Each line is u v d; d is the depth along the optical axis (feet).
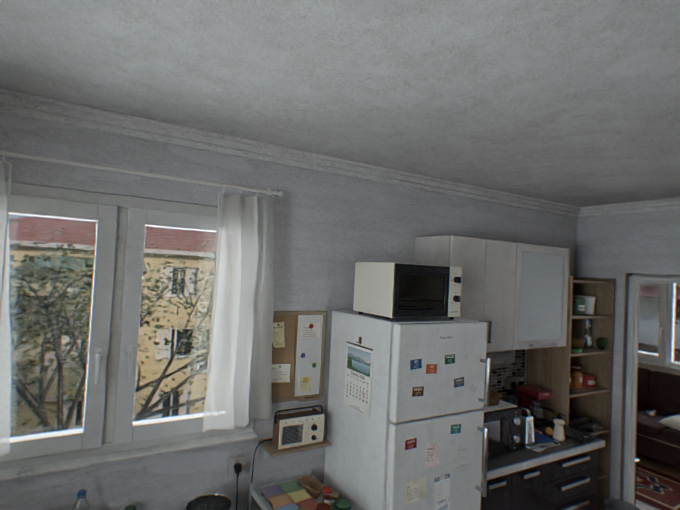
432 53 4.157
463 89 4.918
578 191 10.128
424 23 3.672
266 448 7.294
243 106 5.780
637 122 5.684
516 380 10.972
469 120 5.878
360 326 7.389
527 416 9.063
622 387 11.287
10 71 5.098
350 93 5.178
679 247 10.380
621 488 11.257
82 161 6.262
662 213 10.716
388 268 6.970
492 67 4.378
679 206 10.373
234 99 5.554
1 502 5.823
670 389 17.338
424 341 6.762
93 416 6.375
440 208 9.820
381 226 8.980
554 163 7.822
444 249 8.670
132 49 4.392
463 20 3.604
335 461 7.835
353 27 3.783
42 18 3.925
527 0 3.315
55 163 6.099
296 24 3.782
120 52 4.471
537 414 10.425
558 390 10.616
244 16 3.704
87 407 6.336
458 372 7.140
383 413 6.718
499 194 10.600
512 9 3.431
